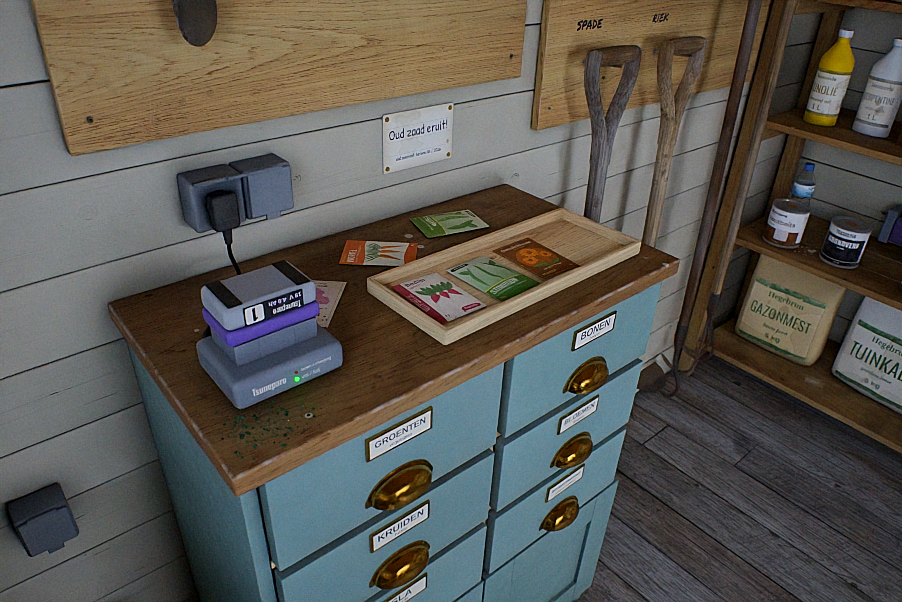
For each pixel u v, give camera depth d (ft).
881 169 6.389
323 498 2.380
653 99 4.865
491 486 3.284
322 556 2.530
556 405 3.245
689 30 4.791
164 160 2.800
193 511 3.079
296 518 2.330
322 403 2.345
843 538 5.570
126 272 2.889
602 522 4.420
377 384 2.448
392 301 2.873
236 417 2.264
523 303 2.920
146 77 2.532
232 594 2.997
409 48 3.275
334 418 2.279
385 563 2.833
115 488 3.328
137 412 3.227
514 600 4.073
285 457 2.133
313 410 2.311
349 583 2.731
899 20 5.854
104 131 2.517
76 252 2.706
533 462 3.351
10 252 2.535
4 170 2.403
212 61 2.673
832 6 5.781
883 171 6.381
